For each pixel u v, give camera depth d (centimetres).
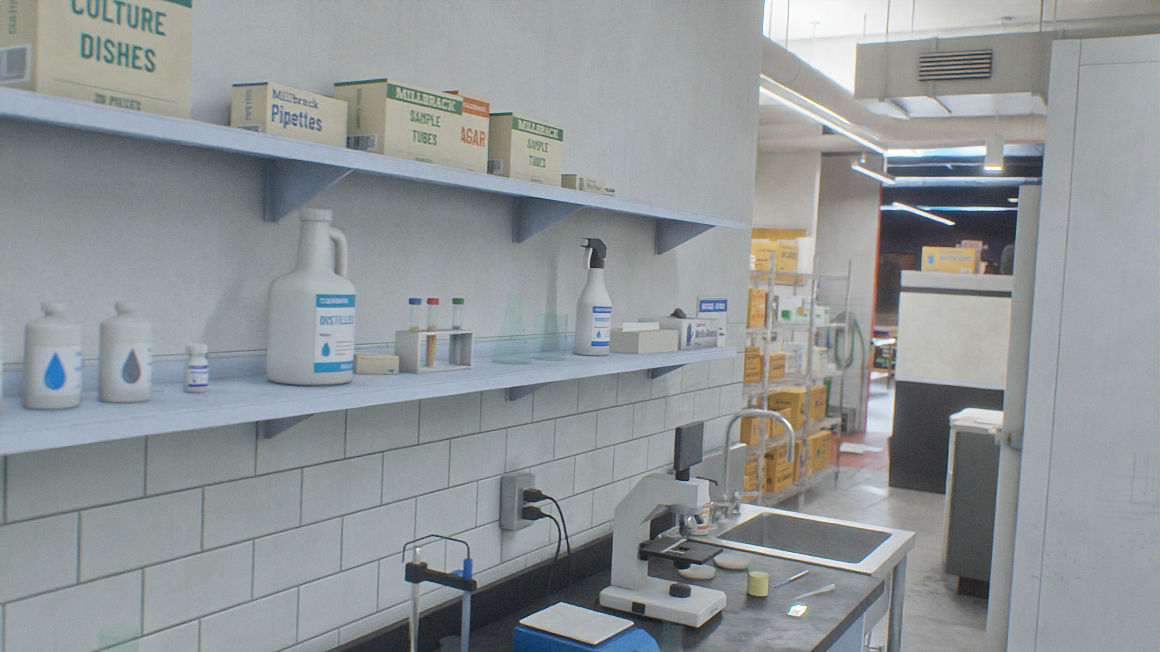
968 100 532.9
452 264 198.5
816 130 912.6
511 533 223.5
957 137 661.9
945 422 804.2
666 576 251.2
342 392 142.9
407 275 187.0
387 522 187.1
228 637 156.3
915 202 1532.2
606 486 260.5
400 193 183.7
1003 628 413.1
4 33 113.7
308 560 170.1
